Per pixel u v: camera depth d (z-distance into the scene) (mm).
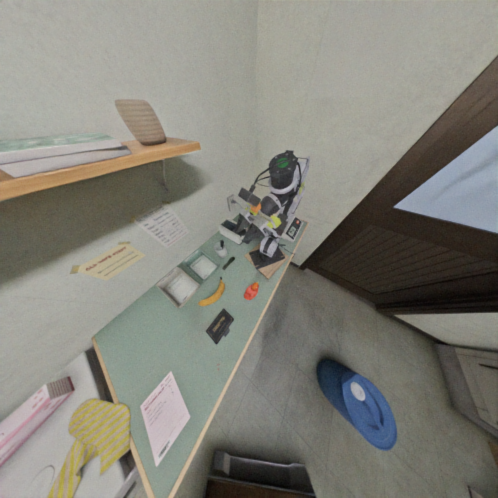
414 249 696
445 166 449
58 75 212
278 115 594
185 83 357
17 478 280
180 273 626
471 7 268
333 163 597
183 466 288
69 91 226
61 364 422
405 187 543
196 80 375
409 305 923
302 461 668
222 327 458
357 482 628
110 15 225
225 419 762
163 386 372
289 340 1018
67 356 427
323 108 494
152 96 315
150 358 414
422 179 500
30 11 178
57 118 228
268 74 519
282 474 631
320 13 368
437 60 321
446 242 588
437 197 519
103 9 218
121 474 283
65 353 417
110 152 194
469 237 534
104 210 337
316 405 793
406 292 902
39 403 319
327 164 614
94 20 216
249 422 753
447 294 746
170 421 329
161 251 551
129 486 341
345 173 596
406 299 944
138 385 374
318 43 403
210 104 440
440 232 577
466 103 331
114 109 276
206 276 611
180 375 387
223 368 397
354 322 1098
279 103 562
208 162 543
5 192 138
